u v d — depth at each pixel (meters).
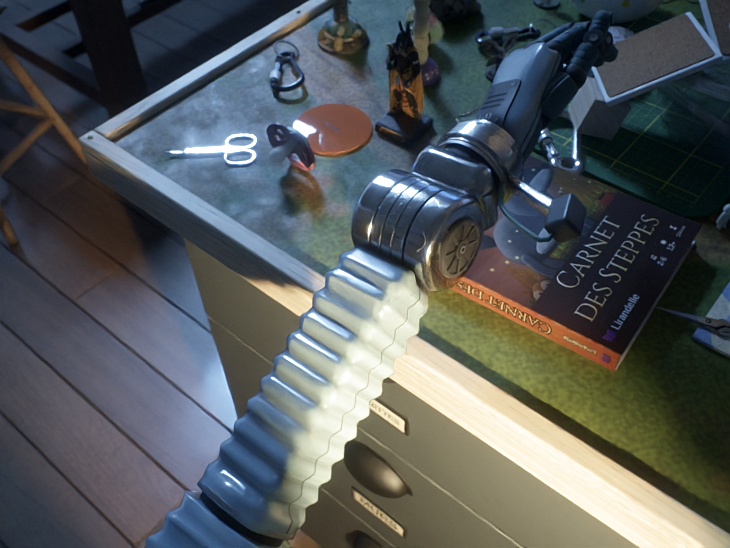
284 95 0.798
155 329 1.749
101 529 1.434
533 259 0.601
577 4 0.852
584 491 0.511
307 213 0.678
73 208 2.031
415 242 0.471
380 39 0.863
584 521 0.641
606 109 0.697
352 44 0.846
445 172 0.509
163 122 0.774
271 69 0.831
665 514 0.474
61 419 1.598
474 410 0.545
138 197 0.732
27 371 1.683
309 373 0.471
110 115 2.040
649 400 0.538
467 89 0.793
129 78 1.937
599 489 0.500
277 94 0.800
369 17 0.896
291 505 0.475
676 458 0.508
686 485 0.495
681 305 0.593
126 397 1.628
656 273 0.587
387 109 0.775
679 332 0.576
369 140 0.743
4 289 1.847
